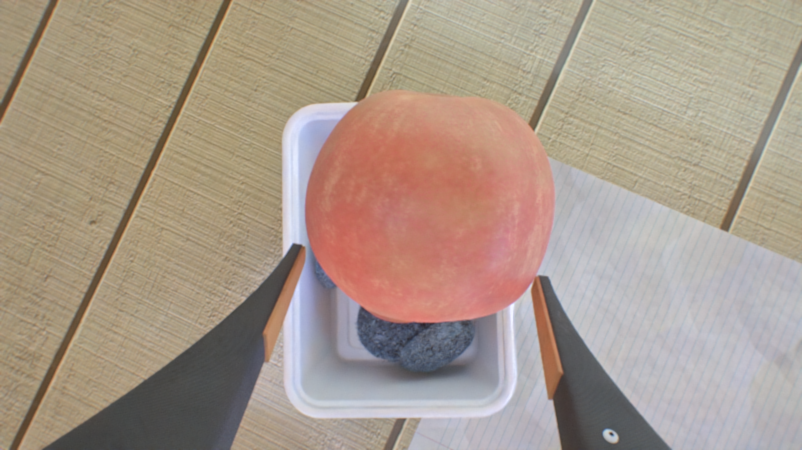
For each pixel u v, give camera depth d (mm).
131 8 475
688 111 442
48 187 468
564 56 450
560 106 448
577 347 151
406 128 145
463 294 149
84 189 466
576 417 130
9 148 472
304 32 464
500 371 362
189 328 453
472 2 458
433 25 458
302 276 381
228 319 146
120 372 454
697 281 432
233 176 460
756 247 431
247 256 455
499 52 454
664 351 430
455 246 142
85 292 460
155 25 472
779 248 431
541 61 451
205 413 119
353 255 151
